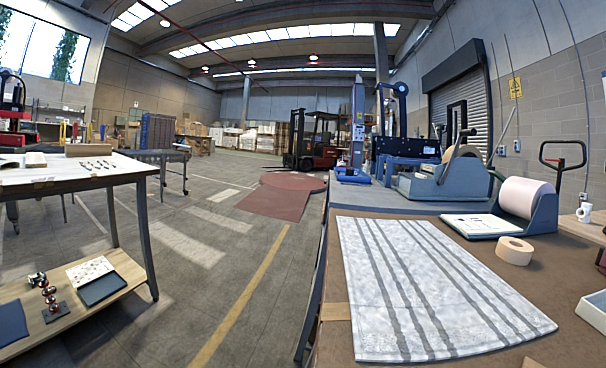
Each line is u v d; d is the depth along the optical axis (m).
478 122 2.454
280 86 14.233
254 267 1.177
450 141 2.328
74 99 4.273
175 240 1.365
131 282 0.632
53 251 0.668
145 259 0.691
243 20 5.981
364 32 6.727
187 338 0.515
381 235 0.278
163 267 0.990
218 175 4.124
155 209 1.880
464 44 2.506
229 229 1.739
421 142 0.757
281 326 0.663
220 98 17.388
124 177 0.587
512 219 0.201
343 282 0.174
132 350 0.359
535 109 1.116
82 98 4.557
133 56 8.133
